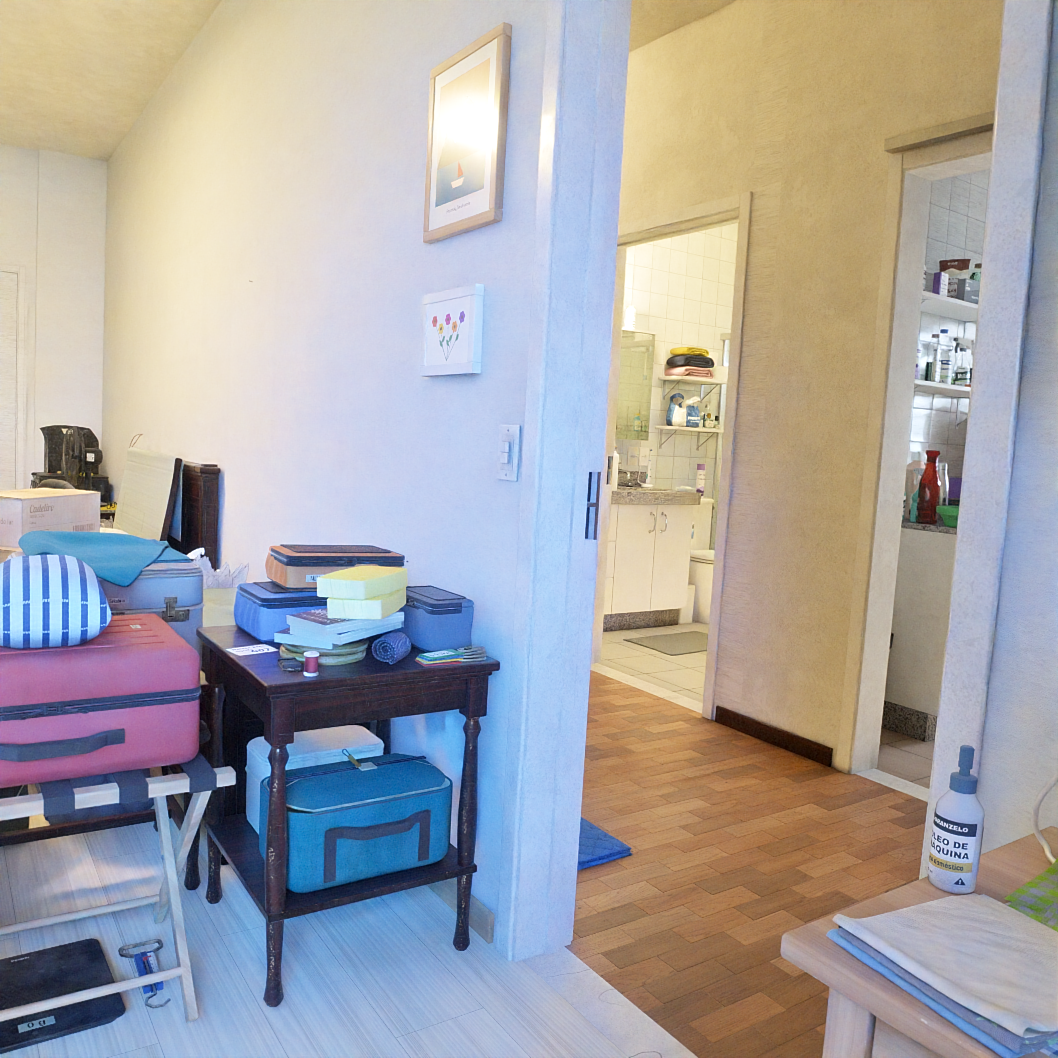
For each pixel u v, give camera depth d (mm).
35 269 6311
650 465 5896
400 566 2103
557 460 1855
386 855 1854
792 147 3413
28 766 1488
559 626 1905
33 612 1505
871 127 3122
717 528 3744
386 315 2461
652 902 2232
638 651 4978
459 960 1936
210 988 1781
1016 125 1014
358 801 1809
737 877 2387
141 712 1582
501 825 1982
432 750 2252
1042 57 988
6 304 6238
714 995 1857
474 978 1873
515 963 1936
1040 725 1012
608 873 2374
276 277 3241
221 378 3858
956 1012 615
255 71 3458
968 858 804
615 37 1819
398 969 1889
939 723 1103
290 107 3116
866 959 688
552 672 1908
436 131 2170
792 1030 1752
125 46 4404
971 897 789
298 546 2094
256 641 1959
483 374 2033
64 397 6455
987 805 1064
